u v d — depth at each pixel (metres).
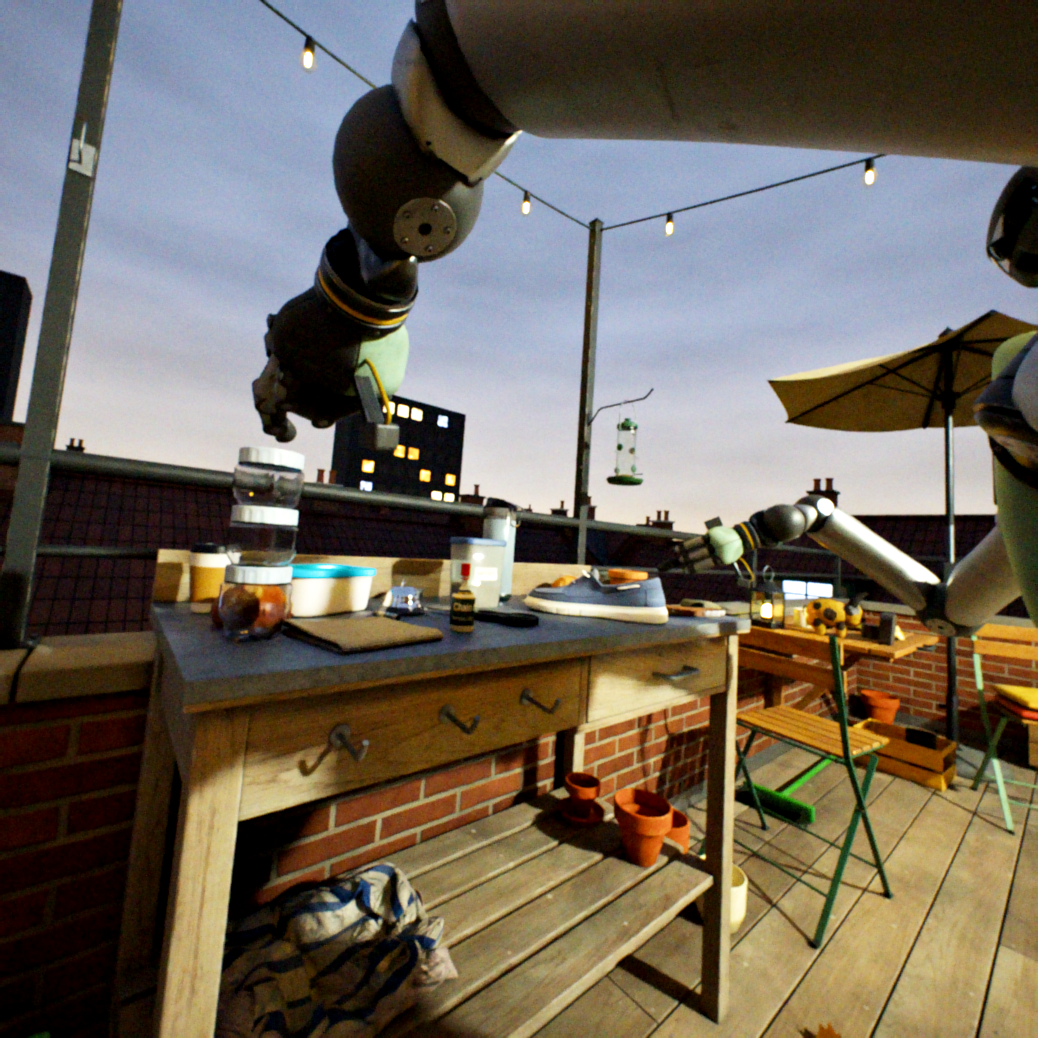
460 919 0.904
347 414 0.366
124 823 0.805
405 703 0.581
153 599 0.805
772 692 2.420
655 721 1.807
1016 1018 1.104
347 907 0.839
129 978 0.743
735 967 1.190
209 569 0.732
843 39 0.106
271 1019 0.618
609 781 1.625
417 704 0.592
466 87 0.194
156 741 0.783
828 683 1.397
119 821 0.801
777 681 2.381
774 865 1.449
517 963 0.830
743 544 0.935
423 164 0.216
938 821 1.960
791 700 2.650
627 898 0.989
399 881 0.861
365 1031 0.649
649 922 0.929
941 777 2.231
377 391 0.344
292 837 0.974
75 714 0.769
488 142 0.221
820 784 2.219
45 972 0.740
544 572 1.394
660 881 1.048
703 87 0.133
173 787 0.849
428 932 0.763
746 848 1.525
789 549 3.078
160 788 0.785
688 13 0.123
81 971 0.767
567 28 0.146
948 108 0.105
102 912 0.785
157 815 0.782
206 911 0.442
